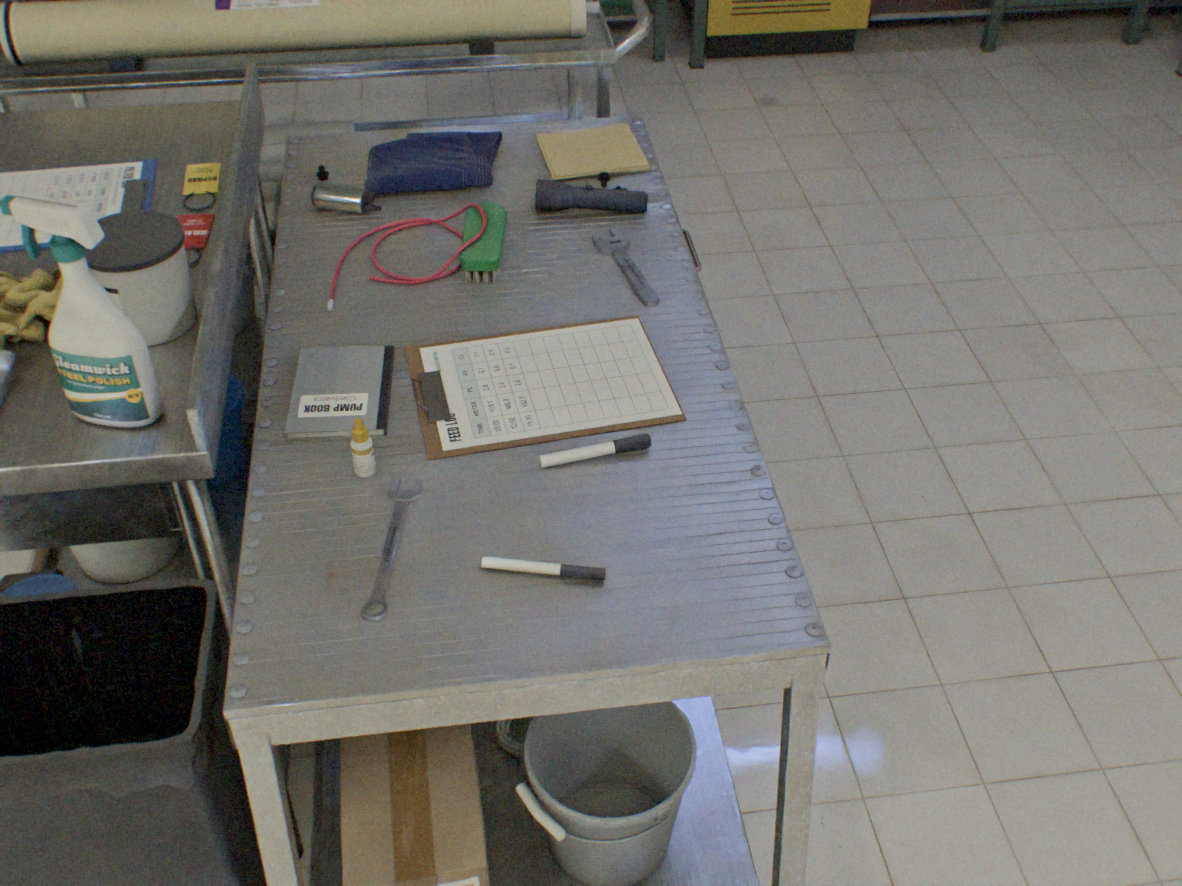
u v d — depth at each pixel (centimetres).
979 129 387.1
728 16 409.2
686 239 203.9
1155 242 337.8
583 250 184.6
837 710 218.5
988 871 195.4
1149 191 358.9
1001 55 429.2
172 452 138.7
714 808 177.7
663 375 161.1
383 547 137.8
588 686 126.3
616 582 134.2
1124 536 252.1
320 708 122.6
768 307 312.3
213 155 190.7
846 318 309.0
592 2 219.6
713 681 128.7
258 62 216.3
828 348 299.4
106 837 140.3
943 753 212.0
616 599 132.2
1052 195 356.5
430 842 155.0
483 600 131.9
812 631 128.8
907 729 215.6
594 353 164.6
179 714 160.9
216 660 142.7
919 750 212.4
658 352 165.6
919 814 203.0
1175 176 365.8
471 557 136.7
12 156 189.7
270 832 129.8
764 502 143.9
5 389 144.3
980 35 442.0
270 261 219.2
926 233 340.0
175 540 216.1
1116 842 199.5
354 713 123.7
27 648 150.2
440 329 168.9
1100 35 443.3
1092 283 322.3
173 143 193.5
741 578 134.8
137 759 131.0
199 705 134.6
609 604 131.8
